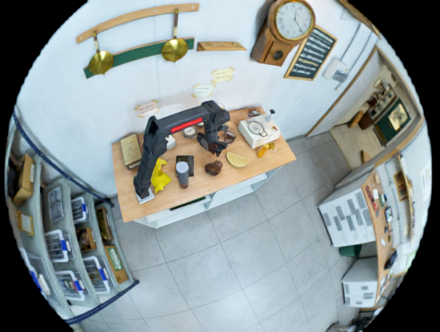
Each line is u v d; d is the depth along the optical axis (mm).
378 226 960
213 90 882
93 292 493
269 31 490
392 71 576
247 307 1279
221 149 702
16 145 236
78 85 416
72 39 192
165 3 296
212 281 1377
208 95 904
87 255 840
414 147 540
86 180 1040
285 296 1364
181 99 848
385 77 1216
